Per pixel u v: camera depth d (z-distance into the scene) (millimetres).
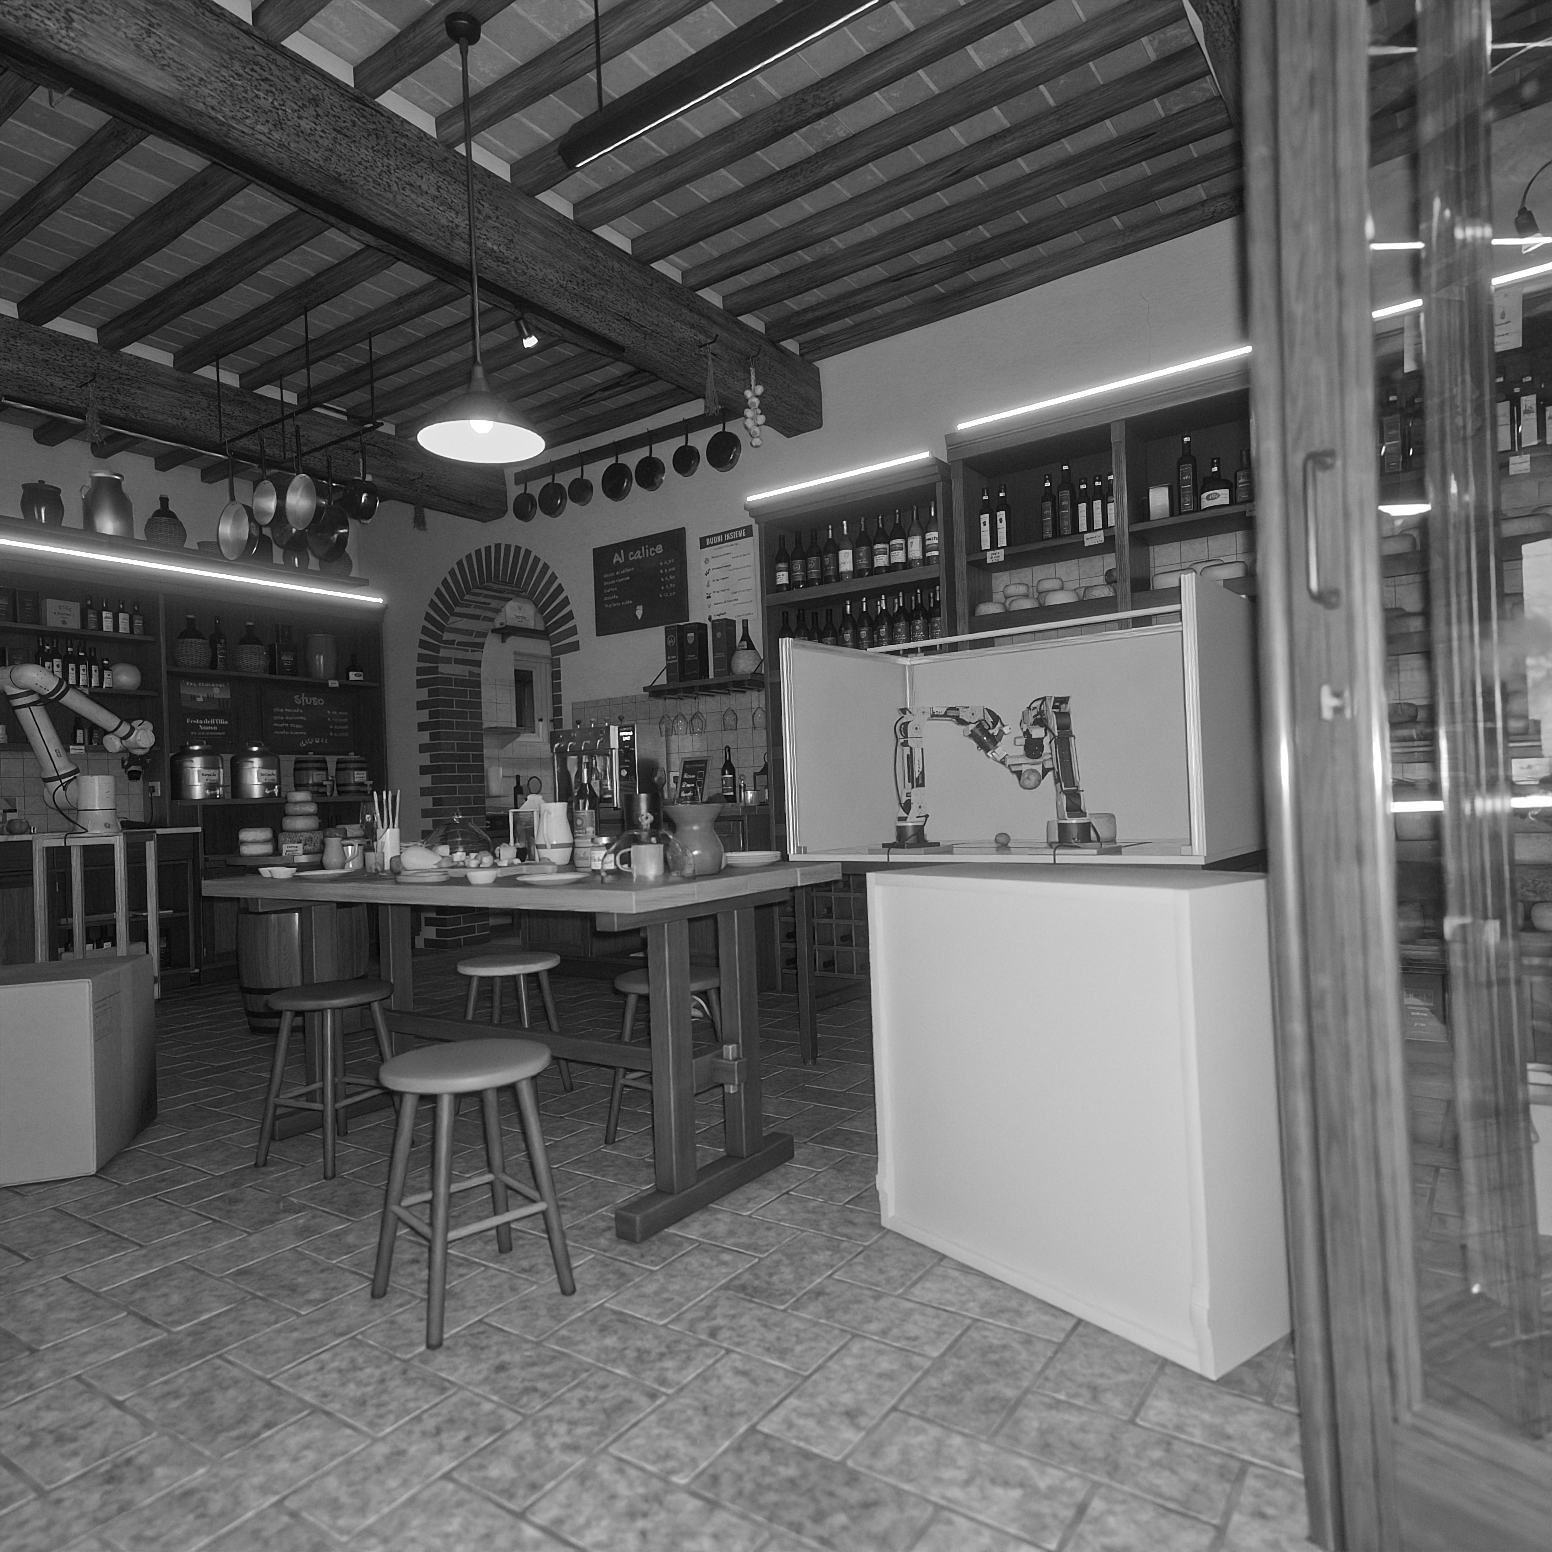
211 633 6615
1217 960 1692
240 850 4471
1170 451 4229
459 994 5283
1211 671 2894
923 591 4871
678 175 3584
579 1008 4779
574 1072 3640
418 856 2888
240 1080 3742
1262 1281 1734
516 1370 1743
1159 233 4119
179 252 4110
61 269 4223
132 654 6237
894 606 4828
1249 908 1755
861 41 3097
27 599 5664
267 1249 2276
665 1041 2324
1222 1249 1669
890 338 4976
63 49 2557
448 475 6199
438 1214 1861
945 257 4313
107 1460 1569
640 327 4115
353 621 7425
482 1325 1897
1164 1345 1709
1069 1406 1586
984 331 4700
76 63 2605
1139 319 4309
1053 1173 1899
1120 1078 1779
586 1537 1348
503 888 2290
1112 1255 1803
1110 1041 1793
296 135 2969
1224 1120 1687
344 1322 1935
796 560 4953
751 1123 2551
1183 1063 1665
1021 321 4600
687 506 5715
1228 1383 1636
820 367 5205
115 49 2612
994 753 3574
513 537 6536
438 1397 1677
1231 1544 1300
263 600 6582
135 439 5879
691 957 5117
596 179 3708
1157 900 1694
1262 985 1770
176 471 6500
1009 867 2263
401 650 7214
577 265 3818
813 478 5237
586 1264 2124
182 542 6311
